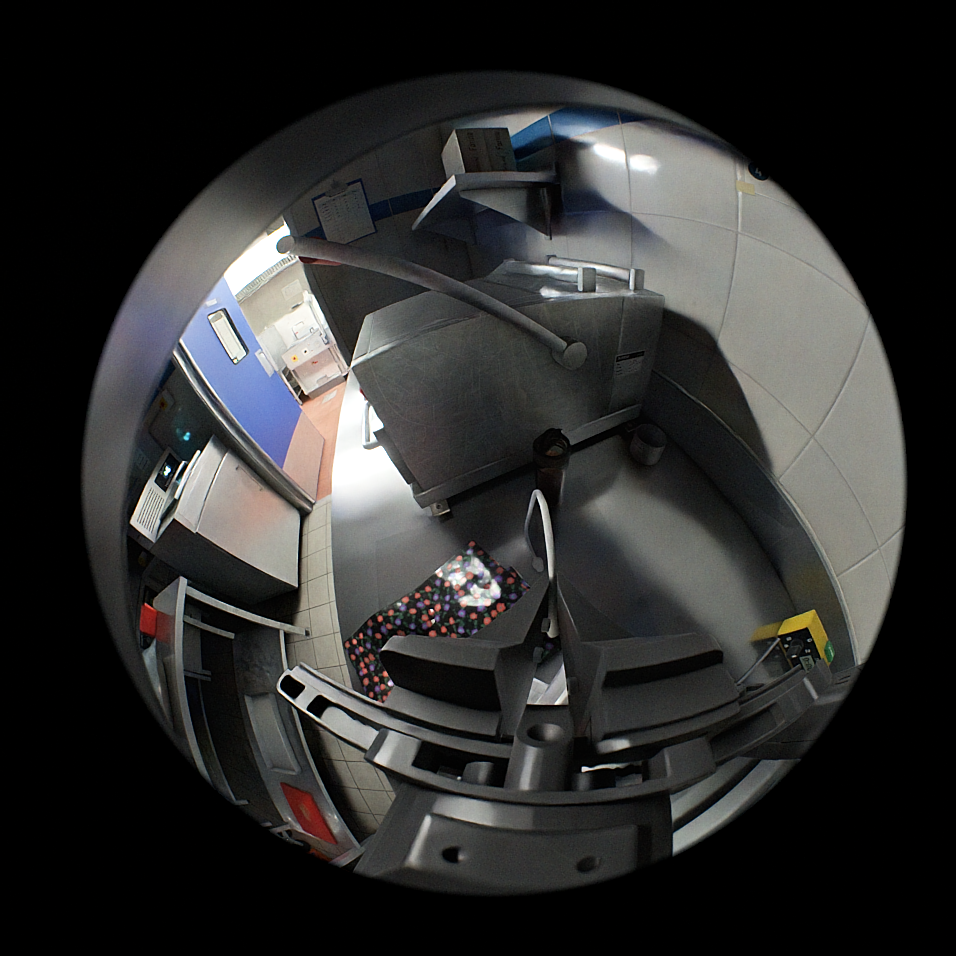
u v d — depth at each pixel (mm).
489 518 378
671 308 278
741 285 140
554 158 199
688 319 260
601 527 339
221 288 628
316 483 1783
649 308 251
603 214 251
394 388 230
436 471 342
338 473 499
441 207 392
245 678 654
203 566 706
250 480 1101
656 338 298
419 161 400
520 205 334
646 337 291
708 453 331
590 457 415
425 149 349
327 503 1672
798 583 163
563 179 240
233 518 869
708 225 117
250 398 1101
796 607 159
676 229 166
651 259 247
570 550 328
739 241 95
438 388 251
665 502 340
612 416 404
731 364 228
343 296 805
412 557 357
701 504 323
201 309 499
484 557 331
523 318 202
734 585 235
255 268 1157
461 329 211
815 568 131
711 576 255
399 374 221
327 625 1114
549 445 275
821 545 128
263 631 857
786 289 79
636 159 101
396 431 269
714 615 223
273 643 818
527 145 198
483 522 375
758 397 204
